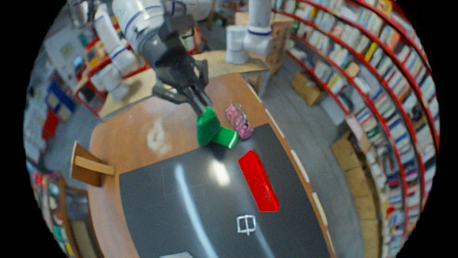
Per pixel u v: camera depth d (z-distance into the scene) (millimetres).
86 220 490
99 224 181
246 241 237
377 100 601
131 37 121
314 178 1109
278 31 947
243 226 260
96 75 829
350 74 818
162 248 205
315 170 1154
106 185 277
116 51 515
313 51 1347
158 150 366
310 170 1158
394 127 434
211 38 2836
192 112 443
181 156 357
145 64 1180
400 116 389
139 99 709
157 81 165
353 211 810
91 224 499
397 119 404
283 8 1145
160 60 159
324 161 1200
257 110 450
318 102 1578
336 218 826
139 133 395
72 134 1273
